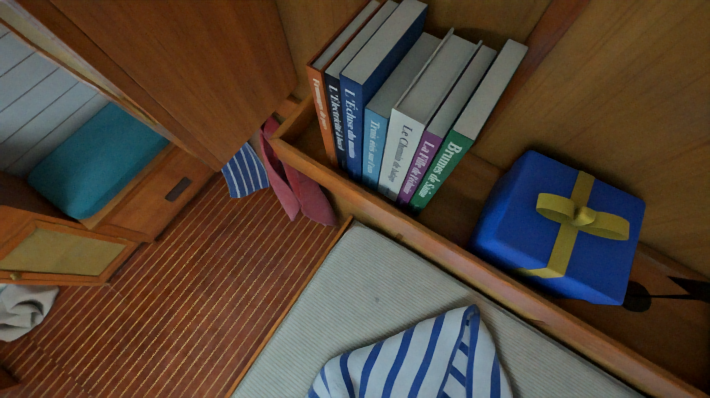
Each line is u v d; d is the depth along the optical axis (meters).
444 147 0.207
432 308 0.981
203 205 1.738
